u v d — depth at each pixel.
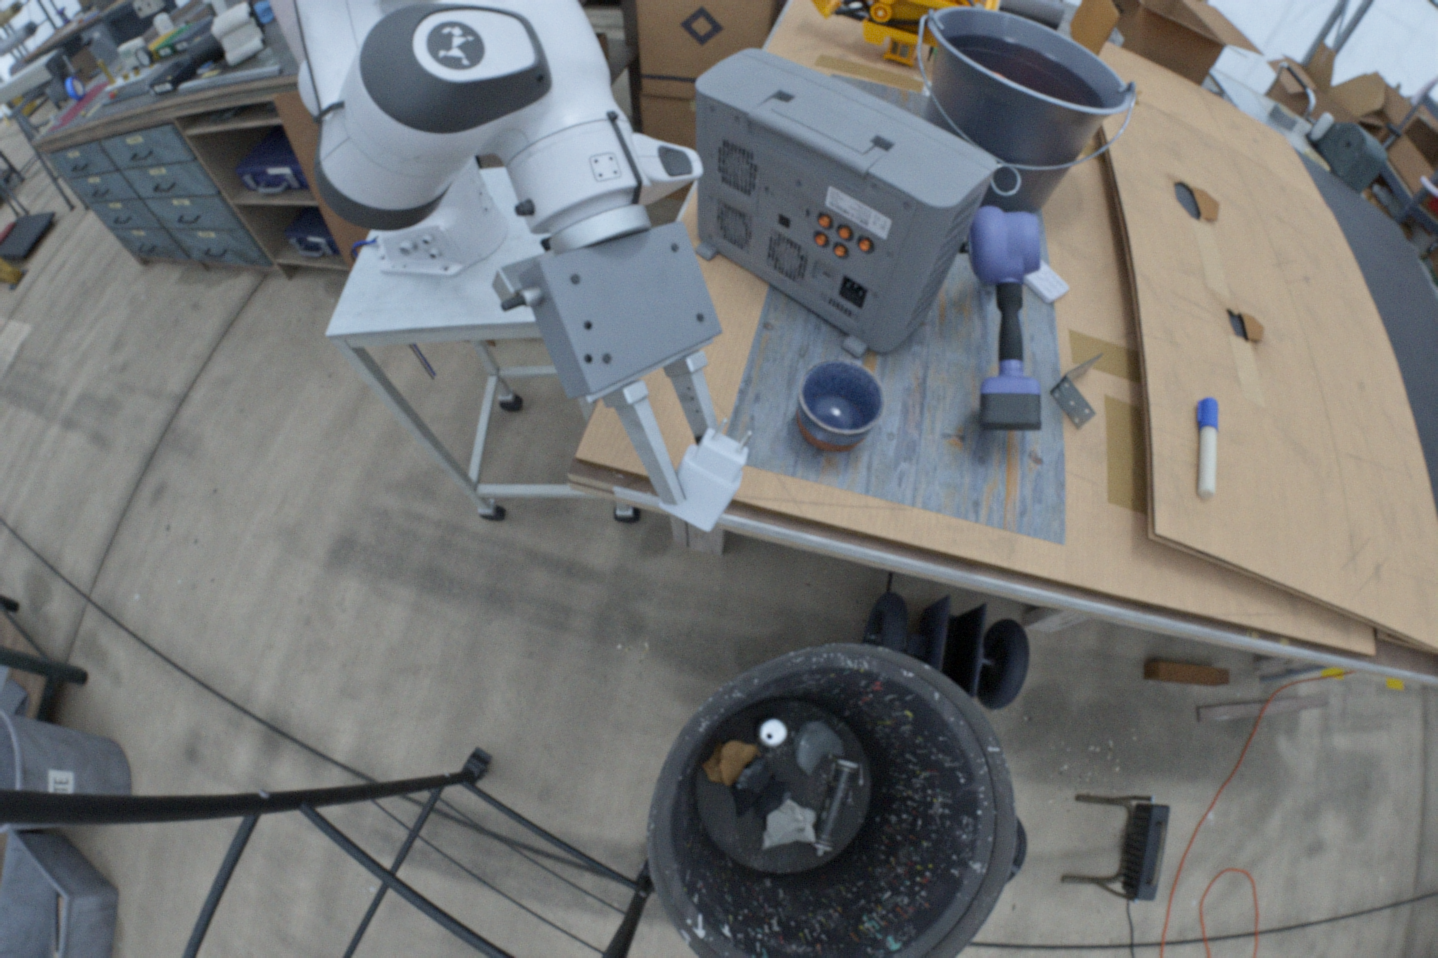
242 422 1.642
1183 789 1.214
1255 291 0.697
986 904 0.656
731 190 0.615
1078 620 1.264
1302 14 1.876
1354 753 1.190
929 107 0.744
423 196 0.322
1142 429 0.634
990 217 0.540
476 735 1.289
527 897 1.132
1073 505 0.590
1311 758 1.206
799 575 1.478
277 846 1.121
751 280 0.708
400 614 1.405
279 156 1.422
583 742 1.294
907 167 0.471
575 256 0.334
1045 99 0.565
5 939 0.636
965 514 0.582
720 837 1.205
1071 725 1.309
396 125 0.240
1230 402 0.598
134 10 2.777
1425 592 0.482
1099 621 1.425
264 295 1.884
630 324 0.364
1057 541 0.571
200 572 1.420
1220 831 1.150
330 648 1.356
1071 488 0.598
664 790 0.769
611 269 0.352
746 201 0.612
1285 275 0.727
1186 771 1.235
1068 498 0.593
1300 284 0.723
